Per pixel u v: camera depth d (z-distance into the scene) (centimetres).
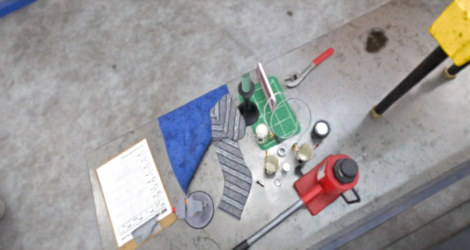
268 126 88.0
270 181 83.5
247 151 87.4
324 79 92.9
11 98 214.9
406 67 91.1
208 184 85.2
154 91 203.1
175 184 86.3
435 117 84.6
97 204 86.9
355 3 210.0
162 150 90.6
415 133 83.6
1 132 205.4
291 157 85.2
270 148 86.9
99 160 91.8
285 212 72.1
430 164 80.2
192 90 199.9
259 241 78.2
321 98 90.7
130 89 205.9
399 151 82.3
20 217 181.8
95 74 213.9
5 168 195.1
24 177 191.2
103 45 222.6
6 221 181.9
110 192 87.3
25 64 224.7
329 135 86.3
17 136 202.8
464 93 86.1
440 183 68.9
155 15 227.3
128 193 86.5
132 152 91.0
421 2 98.9
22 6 246.1
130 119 197.4
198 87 200.2
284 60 97.0
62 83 214.4
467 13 46.0
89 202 180.2
